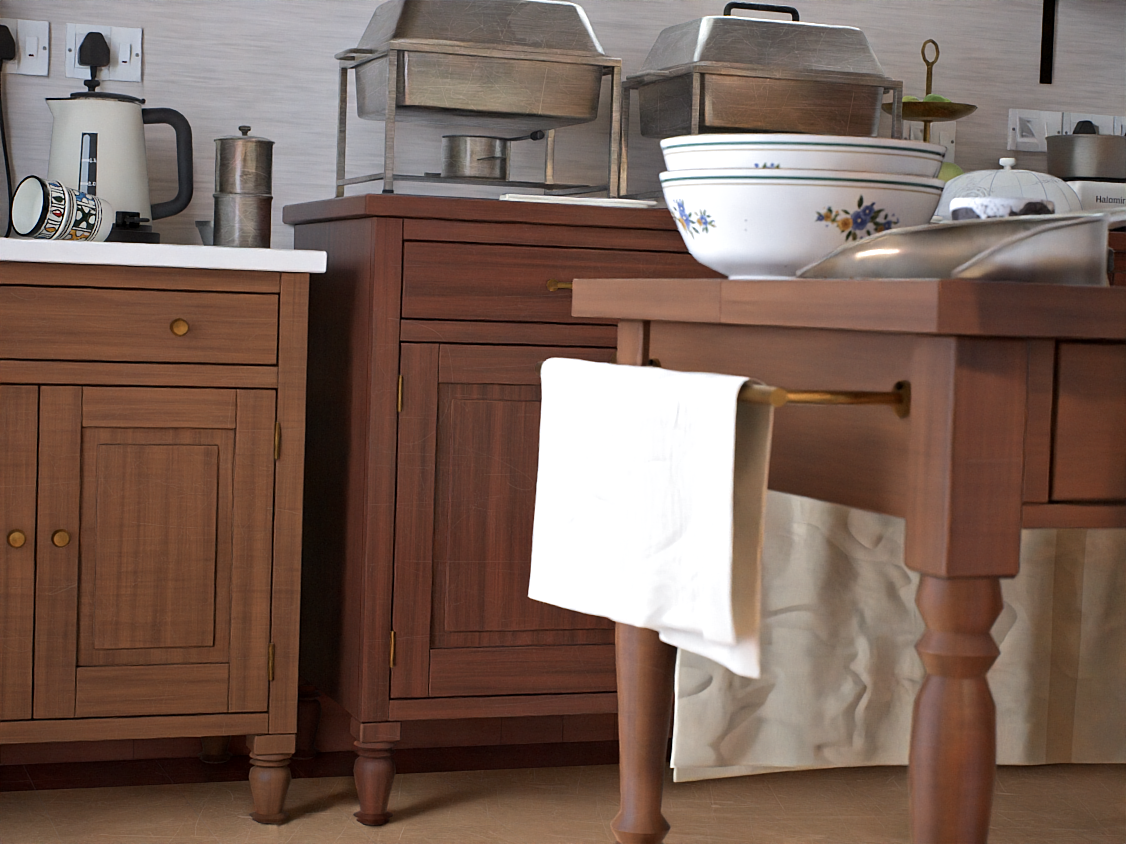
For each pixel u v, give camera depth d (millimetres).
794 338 1513
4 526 2820
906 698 2009
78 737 2870
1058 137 3620
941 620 1317
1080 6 3880
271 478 2939
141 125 3122
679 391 1436
